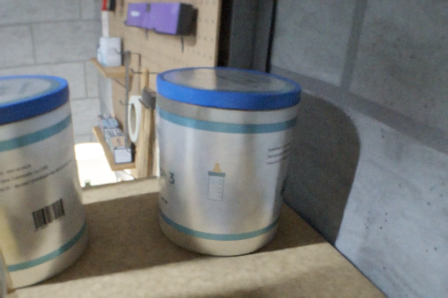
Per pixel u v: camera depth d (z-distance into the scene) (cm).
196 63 55.2
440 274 27.1
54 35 163.3
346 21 29.8
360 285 32.6
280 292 31.1
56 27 161.5
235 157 28.5
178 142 28.9
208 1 46.8
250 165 29.2
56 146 25.6
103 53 101.0
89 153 144.7
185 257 34.1
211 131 27.2
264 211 33.0
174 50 63.1
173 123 28.4
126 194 43.1
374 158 31.1
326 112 35.4
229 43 50.0
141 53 84.6
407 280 30.4
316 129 37.5
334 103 34.1
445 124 23.8
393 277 31.9
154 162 84.3
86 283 30.1
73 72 178.4
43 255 28.5
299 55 37.0
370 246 33.9
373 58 28.2
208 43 49.8
